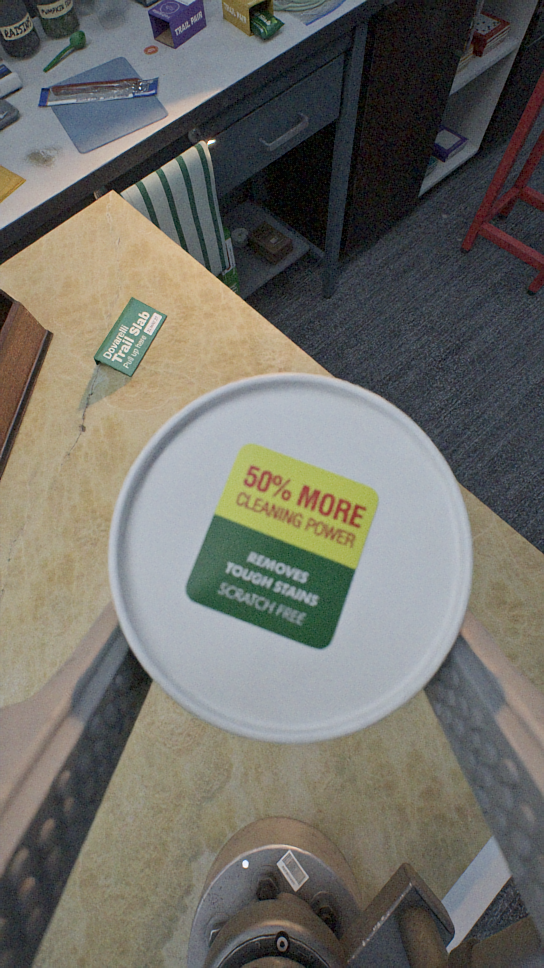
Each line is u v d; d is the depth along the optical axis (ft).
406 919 0.851
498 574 1.359
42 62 2.660
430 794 1.177
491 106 5.143
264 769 1.224
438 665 0.214
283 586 0.224
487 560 1.376
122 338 1.723
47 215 2.288
